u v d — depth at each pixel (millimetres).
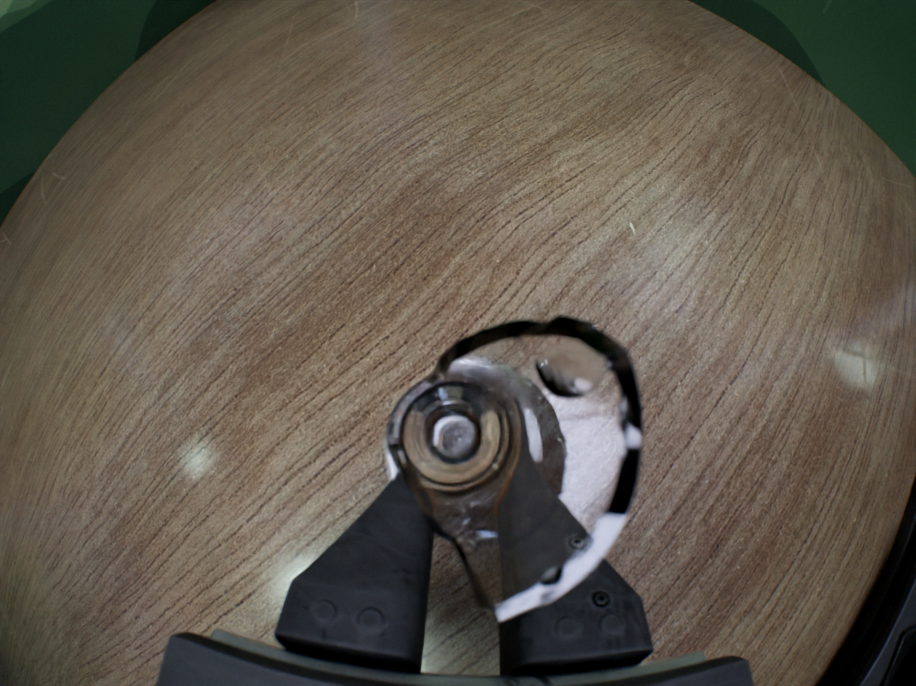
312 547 141
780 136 191
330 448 152
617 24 230
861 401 139
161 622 130
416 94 208
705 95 202
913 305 149
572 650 54
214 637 55
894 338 145
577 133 191
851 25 134
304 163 197
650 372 153
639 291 163
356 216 183
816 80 218
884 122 180
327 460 151
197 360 167
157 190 207
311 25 254
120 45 265
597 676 56
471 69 213
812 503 129
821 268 161
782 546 125
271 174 197
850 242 165
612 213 175
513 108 199
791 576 120
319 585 62
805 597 115
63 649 117
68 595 131
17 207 252
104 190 219
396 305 168
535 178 183
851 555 116
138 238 196
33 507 148
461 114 200
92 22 202
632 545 134
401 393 157
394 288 170
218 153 209
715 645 116
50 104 229
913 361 139
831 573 116
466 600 133
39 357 179
